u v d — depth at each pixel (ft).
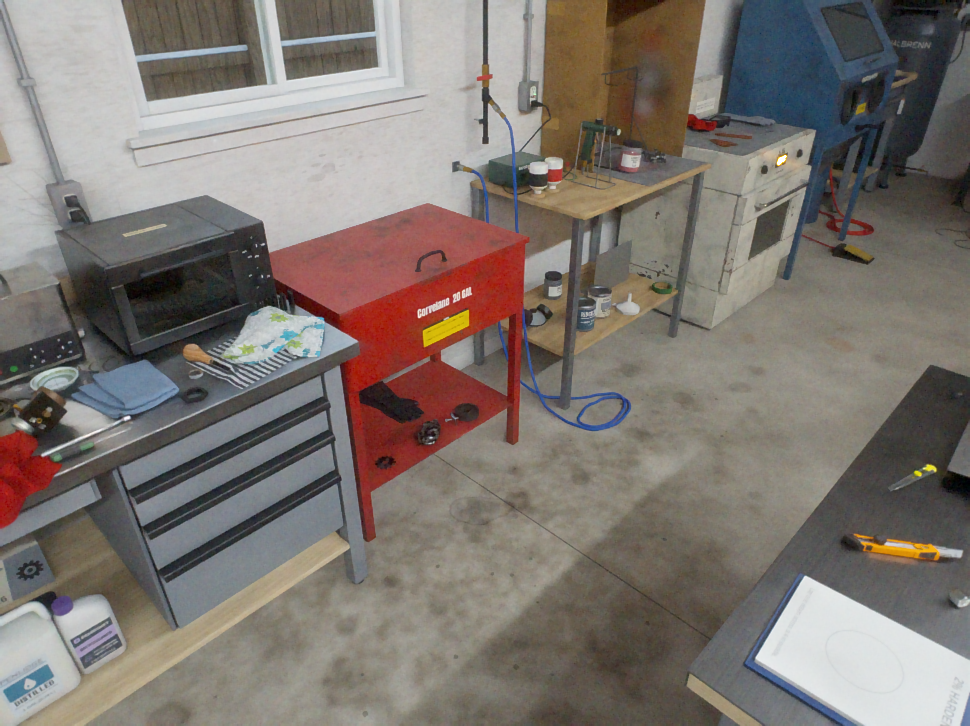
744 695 3.089
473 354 10.782
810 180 12.439
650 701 6.020
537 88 9.364
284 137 7.083
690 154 10.675
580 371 10.649
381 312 6.400
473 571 7.269
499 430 9.368
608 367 10.745
